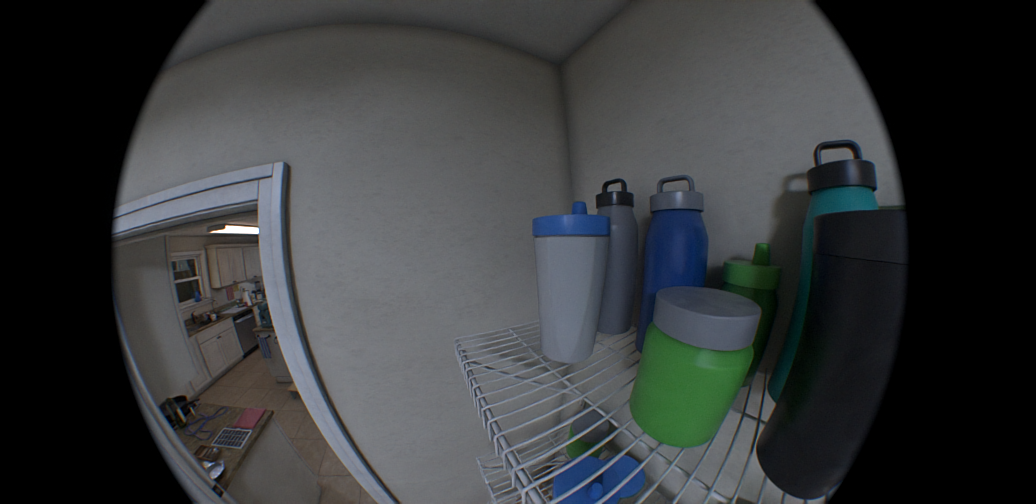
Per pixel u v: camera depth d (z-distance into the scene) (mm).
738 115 121
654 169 253
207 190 112
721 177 164
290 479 437
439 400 353
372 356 292
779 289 110
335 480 761
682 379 85
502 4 212
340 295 264
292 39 129
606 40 252
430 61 270
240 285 2166
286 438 604
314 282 242
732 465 105
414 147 291
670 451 204
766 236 123
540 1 203
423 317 329
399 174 287
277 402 1258
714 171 171
